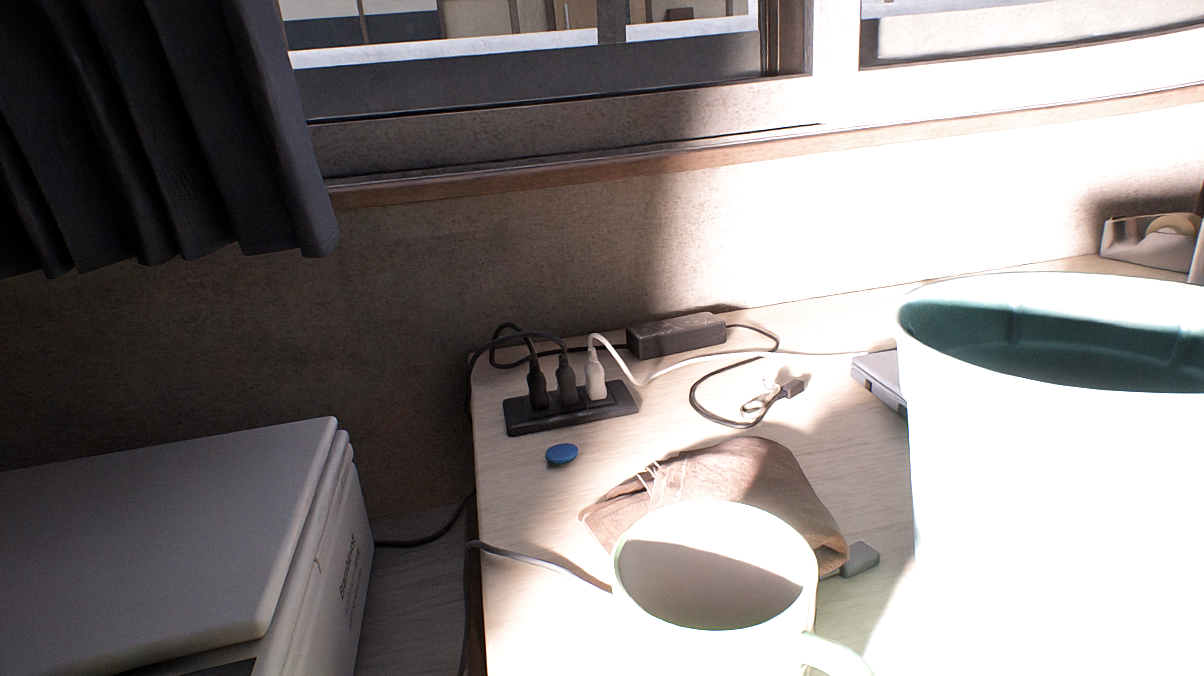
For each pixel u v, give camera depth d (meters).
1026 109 0.880
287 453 0.541
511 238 0.790
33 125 0.587
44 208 0.613
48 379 0.733
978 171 0.894
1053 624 0.310
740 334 0.786
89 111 0.590
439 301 0.795
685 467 0.466
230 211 0.628
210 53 0.589
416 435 0.841
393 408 0.824
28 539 0.462
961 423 0.301
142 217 0.617
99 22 0.564
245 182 0.624
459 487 0.875
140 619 0.375
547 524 0.475
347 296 0.771
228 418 0.786
